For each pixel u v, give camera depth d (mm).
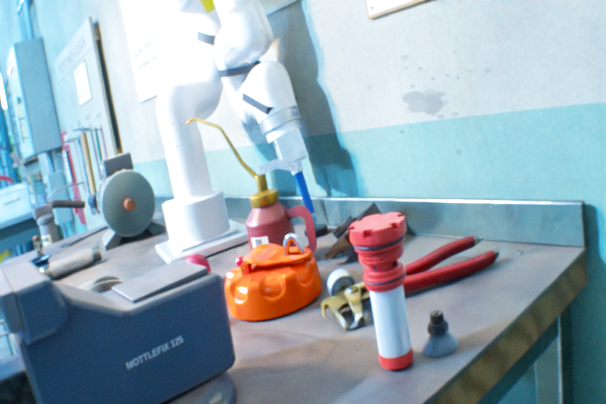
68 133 2489
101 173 2128
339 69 898
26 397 372
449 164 761
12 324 335
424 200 791
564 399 619
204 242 1025
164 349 429
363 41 837
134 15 1544
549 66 598
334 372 483
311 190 1046
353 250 825
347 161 940
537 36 600
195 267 473
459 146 738
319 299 665
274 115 918
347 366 487
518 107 647
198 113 1059
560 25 572
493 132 687
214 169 1360
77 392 382
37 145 2746
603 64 542
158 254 1125
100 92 1893
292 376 494
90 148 2189
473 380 451
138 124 1742
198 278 459
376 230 423
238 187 1280
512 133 664
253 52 922
